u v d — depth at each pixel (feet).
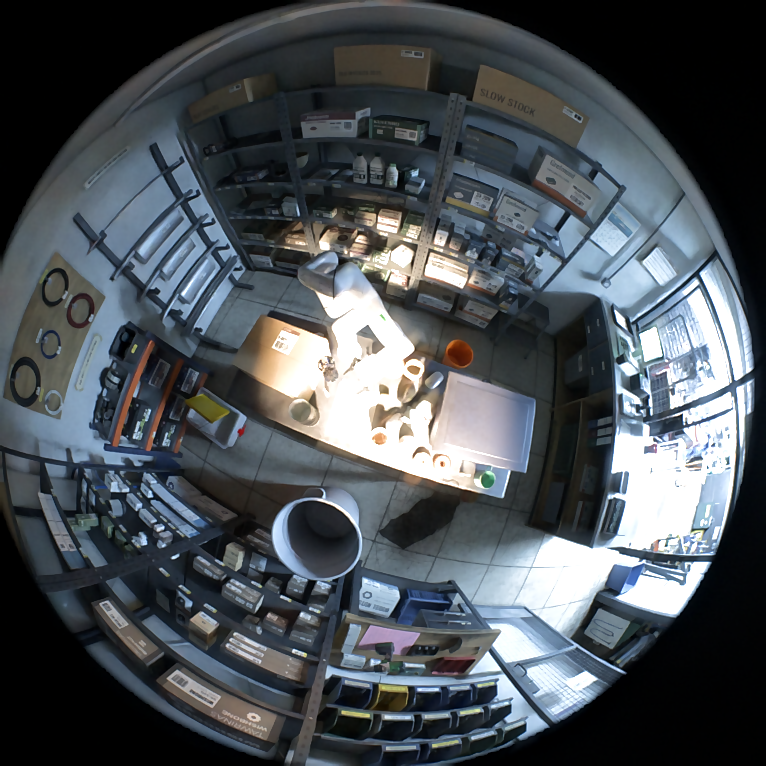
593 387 4.745
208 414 5.557
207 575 2.718
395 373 3.710
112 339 3.750
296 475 6.259
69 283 1.777
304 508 5.886
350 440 3.693
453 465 3.571
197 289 5.921
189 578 2.770
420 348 7.380
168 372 5.266
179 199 3.714
